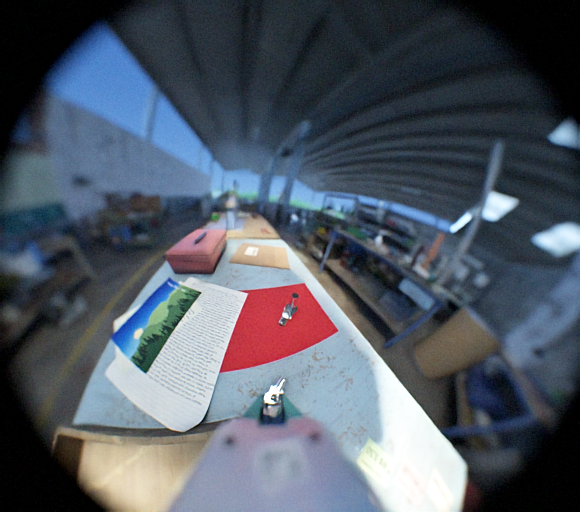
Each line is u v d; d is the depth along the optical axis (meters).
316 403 0.081
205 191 8.620
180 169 3.384
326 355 0.162
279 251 0.522
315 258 2.457
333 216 3.169
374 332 0.958
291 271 0.405
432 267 1.296
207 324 0.150
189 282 0.215
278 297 0.277
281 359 0.144
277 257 0.465
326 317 0.250
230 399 0.063
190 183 5.172
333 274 2.011
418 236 1.798
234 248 0.450
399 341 0.811
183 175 3.939
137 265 0.658
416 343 0.699
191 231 2.198
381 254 0.934
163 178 2.354
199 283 0.226
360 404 0.071
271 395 0.076
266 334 0.180
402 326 0.748
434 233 1.382
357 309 1.292
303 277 0.389
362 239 1.362
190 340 0.109
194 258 0.221
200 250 0.231
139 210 0.729
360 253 1.944
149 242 0.915
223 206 2.563
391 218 2.216
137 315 0.073
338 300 1.398
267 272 0.364
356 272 1.701
